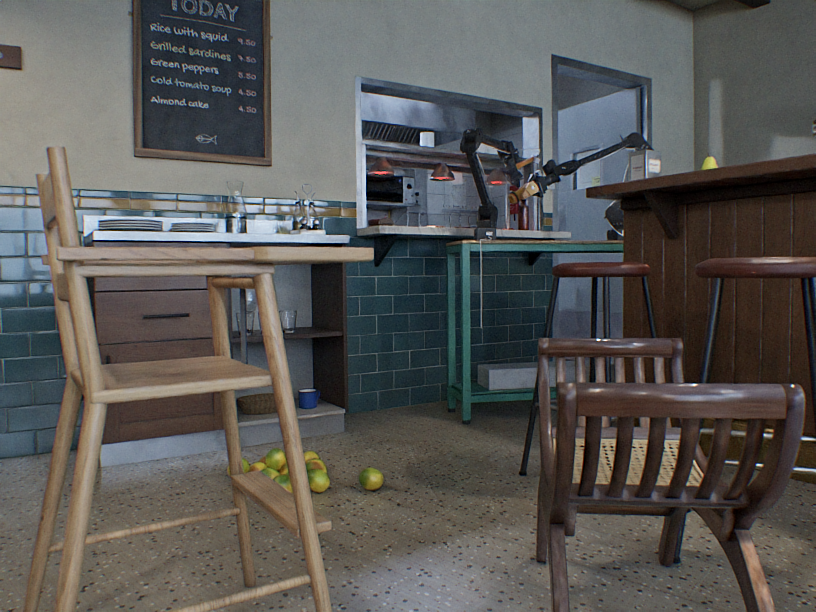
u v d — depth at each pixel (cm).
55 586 146.8
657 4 450.6
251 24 297.5
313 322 317.1
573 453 91.0
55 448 118.6
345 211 328.1
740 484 93.9
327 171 321.9
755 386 86.1
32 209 254.3
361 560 161.9
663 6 454.2
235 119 295.6
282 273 309.8
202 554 165.4
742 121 443.8
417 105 532.2
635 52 439.6
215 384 104.2
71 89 259.7
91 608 137.1
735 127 448.6
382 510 196.7
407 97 357.6
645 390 87.6
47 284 258.3
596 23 418.5
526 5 386.2
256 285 108.5
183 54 281.9
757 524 179.1
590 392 88.6
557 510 104.1
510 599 141.1
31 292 255.3
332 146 322.8
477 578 151.4
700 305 244.9
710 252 240.9
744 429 215.2
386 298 342.9
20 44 249.0
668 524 148.1
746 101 440.5
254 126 300.5
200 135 287.5
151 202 278.5
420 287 353.8
